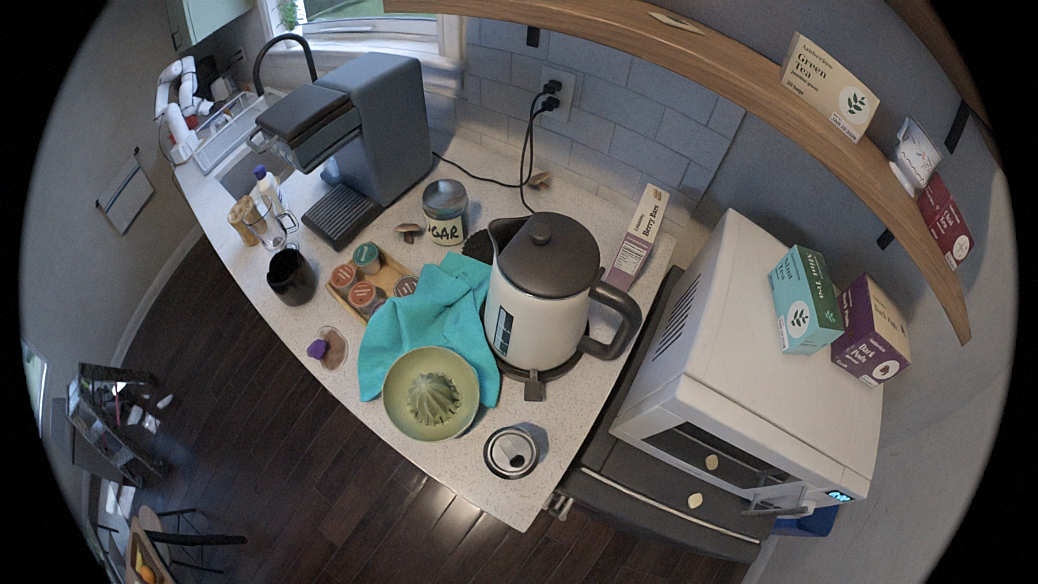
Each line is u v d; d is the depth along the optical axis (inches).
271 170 40.29
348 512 42.89
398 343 21.20
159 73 30.25
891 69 5.97
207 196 28.96
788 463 11.12
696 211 24.85
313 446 47.93
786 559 29.91
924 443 13.75
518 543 43.04
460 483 17.61
